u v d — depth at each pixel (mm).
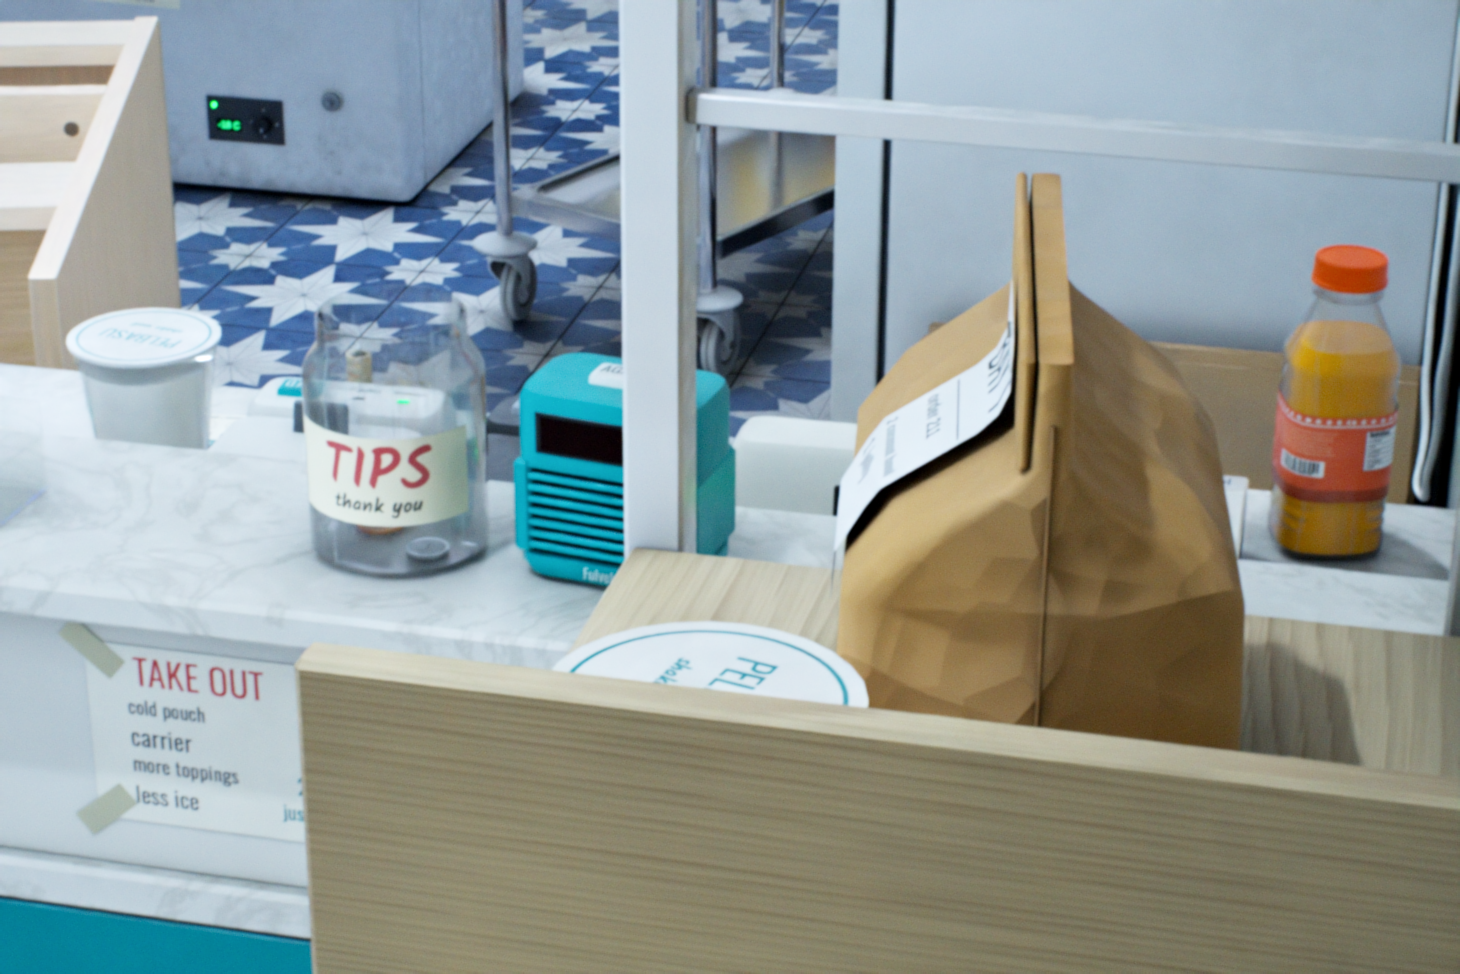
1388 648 1160
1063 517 913
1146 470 955
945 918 767
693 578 1212
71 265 2480
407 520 1430
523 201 4567
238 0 5101
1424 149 1105
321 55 5106
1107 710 941
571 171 4679
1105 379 1003
